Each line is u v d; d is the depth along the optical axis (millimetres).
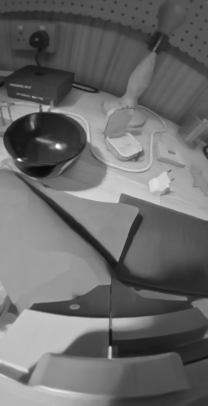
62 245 121
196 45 195
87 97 378
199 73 268
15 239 125
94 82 398
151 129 379
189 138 379
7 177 177
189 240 188
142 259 169
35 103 324
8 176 180
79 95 375
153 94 380
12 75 271
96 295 73
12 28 228
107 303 62
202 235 194
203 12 117
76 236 134
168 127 411
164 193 293
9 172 191
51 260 112
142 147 313
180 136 403
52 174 192
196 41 186
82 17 218
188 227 201
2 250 119
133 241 183
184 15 114
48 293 94
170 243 184
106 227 188
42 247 120
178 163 327
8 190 157
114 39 263
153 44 189
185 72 283
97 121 338
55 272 105
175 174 326
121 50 287
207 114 362
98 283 93
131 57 299
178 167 340
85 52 313
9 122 254
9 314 146
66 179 252
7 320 141
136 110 347
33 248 119
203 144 438
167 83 333
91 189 255
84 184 256
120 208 183
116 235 169
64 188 244
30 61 354
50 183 242
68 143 252
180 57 252
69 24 239
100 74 369
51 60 348
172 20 130
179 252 176
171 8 109
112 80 378
